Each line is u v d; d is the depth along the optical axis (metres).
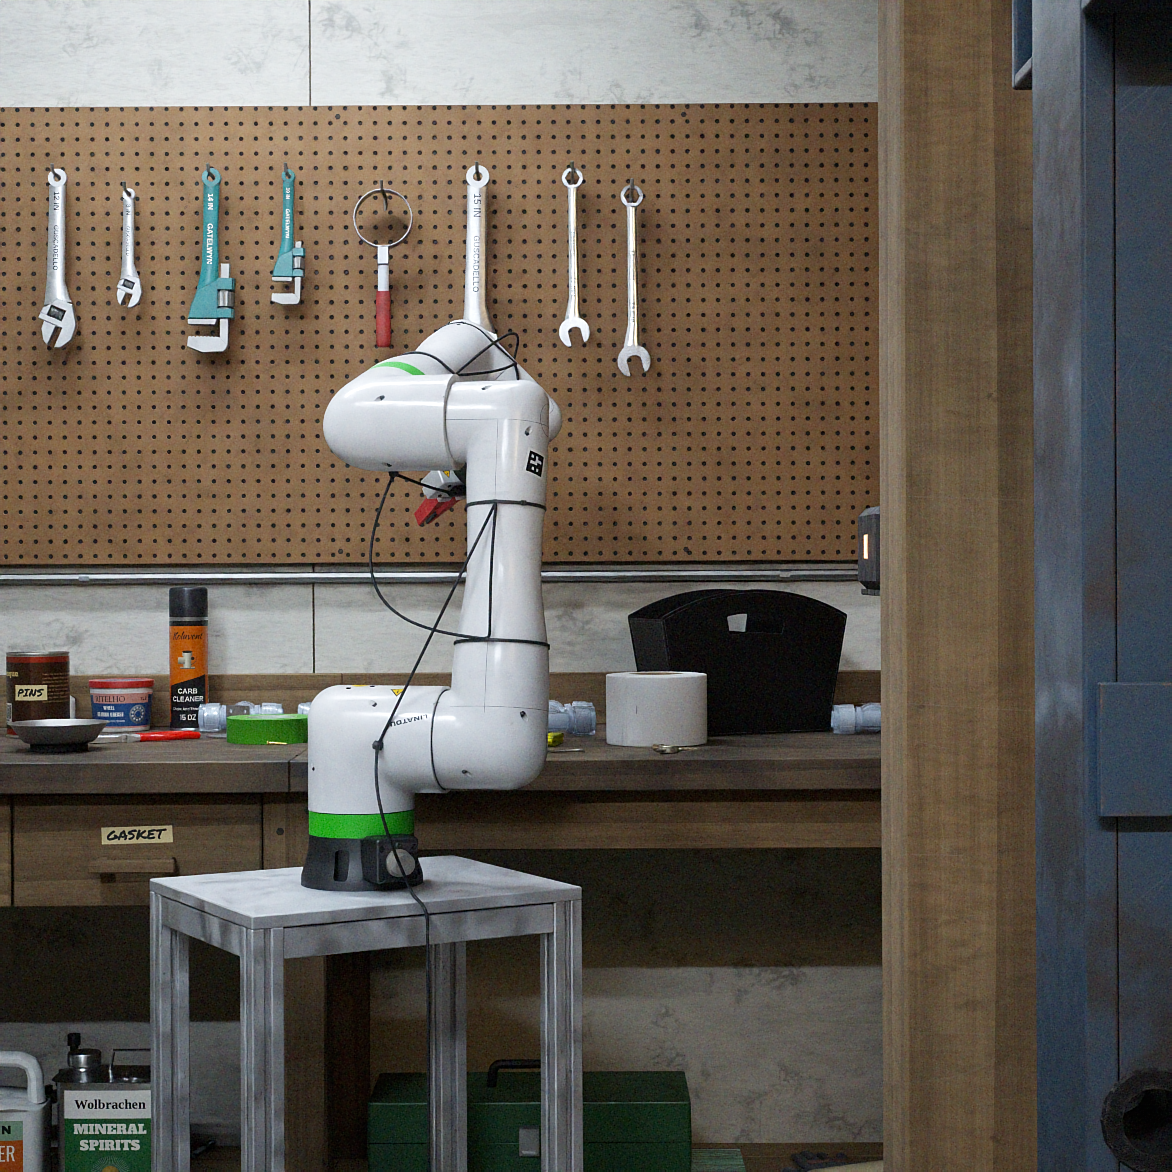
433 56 3.776
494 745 2.713
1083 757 0.827
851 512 3.754
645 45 3.775
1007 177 1.184
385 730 2.735
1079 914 0.834
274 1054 2.563
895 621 1.212
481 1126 3.245
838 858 3.782
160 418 3.755
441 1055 3.033
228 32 3.776
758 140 3.751
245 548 3.756
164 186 3.753
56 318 3.710
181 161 3.752
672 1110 3.245
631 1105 3.245
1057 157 0.865
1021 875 1.186
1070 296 0.843
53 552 3.756
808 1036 3.784
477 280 3.706
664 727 3.281
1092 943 0.826
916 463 1.185
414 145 3.752
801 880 3.783
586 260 3.752
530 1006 3.785
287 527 3.756
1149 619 0.825
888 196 1.231
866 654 3.780
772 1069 3.785
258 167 3.752
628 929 3.784
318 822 2.771
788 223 3.751
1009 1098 1.187
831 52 3.775
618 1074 3.419
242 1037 2.578
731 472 3.754
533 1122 3.245
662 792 3.136
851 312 3.752
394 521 3.755
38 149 3.753
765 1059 3.784
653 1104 3.245
